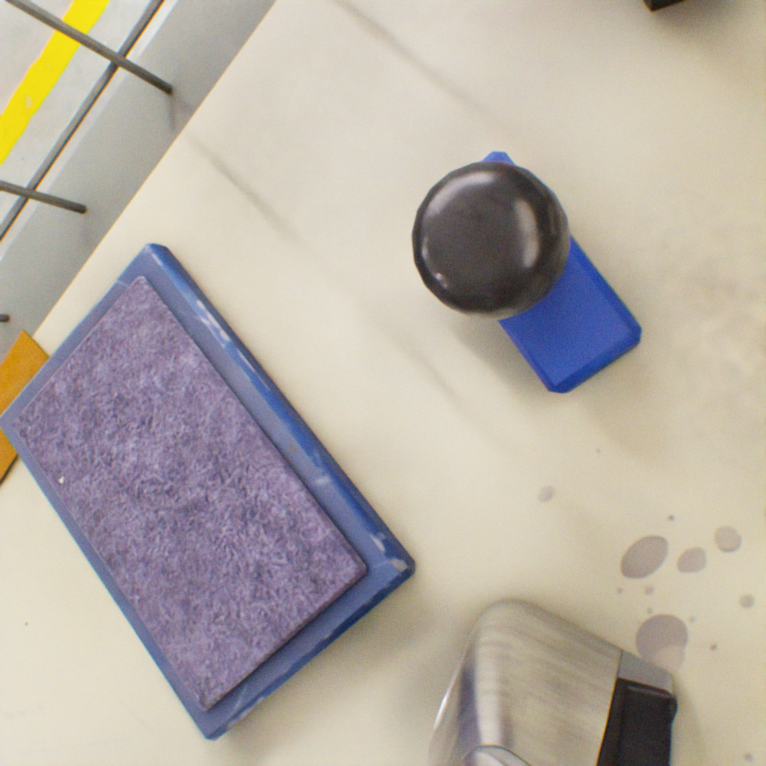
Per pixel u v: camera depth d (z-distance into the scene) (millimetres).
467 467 178
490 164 119
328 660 191
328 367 191
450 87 179
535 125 171
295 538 181
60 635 223
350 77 188
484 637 152
